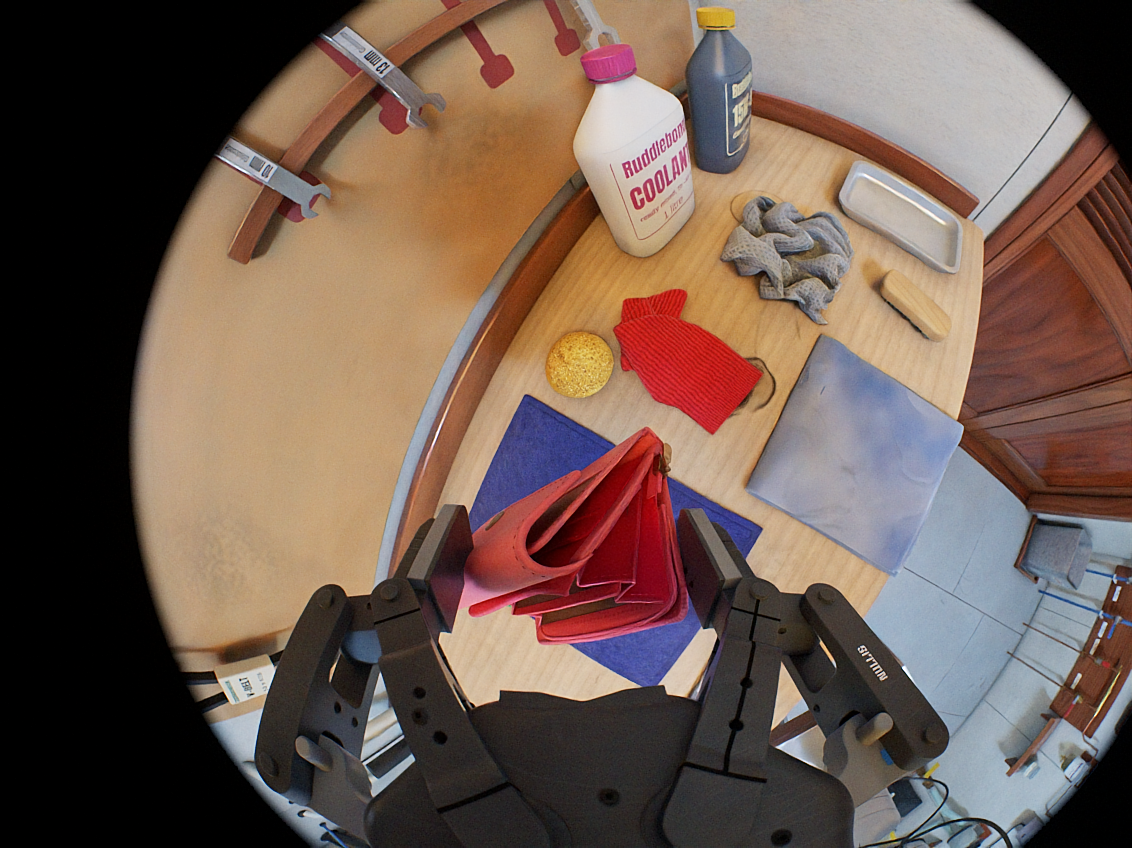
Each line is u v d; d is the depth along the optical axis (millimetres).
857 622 67
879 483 299
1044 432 638
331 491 205
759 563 316
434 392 312
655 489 118
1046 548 796
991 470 1035
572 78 181
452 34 59
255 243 50
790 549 313
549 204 307
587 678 331
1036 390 566
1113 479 377
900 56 126
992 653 927
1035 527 931
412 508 327
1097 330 235
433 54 66
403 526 324
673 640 317
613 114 168
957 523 1052
